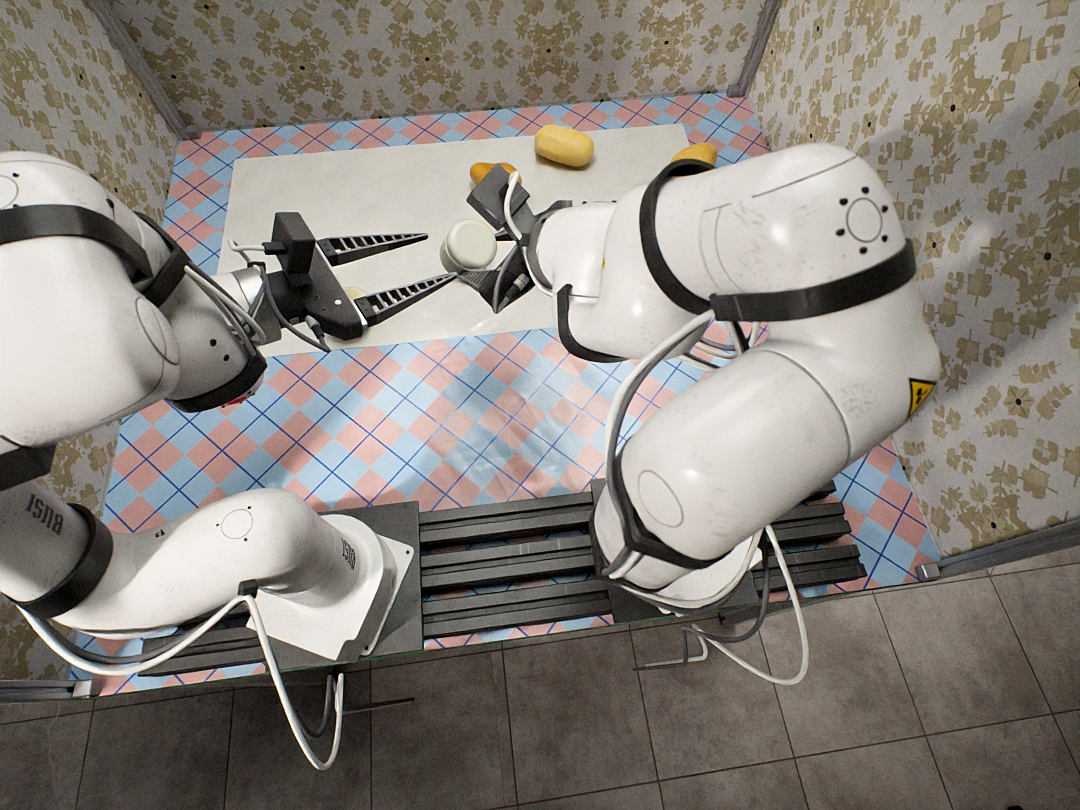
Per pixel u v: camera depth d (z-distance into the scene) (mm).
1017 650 1507
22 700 603
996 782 1379
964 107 650
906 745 1410
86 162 821
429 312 923
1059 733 1425
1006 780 1381
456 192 1036
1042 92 559
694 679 1466
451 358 888
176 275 417
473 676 1462
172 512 779
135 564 430
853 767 1388
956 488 724
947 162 682
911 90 725
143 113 976
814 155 268
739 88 1146
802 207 264
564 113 1132
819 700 1449
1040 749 1410
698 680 1465
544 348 899
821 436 272
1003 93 600
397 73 1041
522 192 546
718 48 1079
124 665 697
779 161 275
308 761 1378
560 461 818
